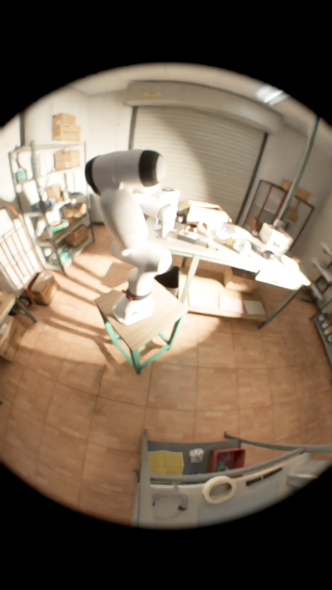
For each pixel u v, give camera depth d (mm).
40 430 637
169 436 837
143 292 685
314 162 1189
